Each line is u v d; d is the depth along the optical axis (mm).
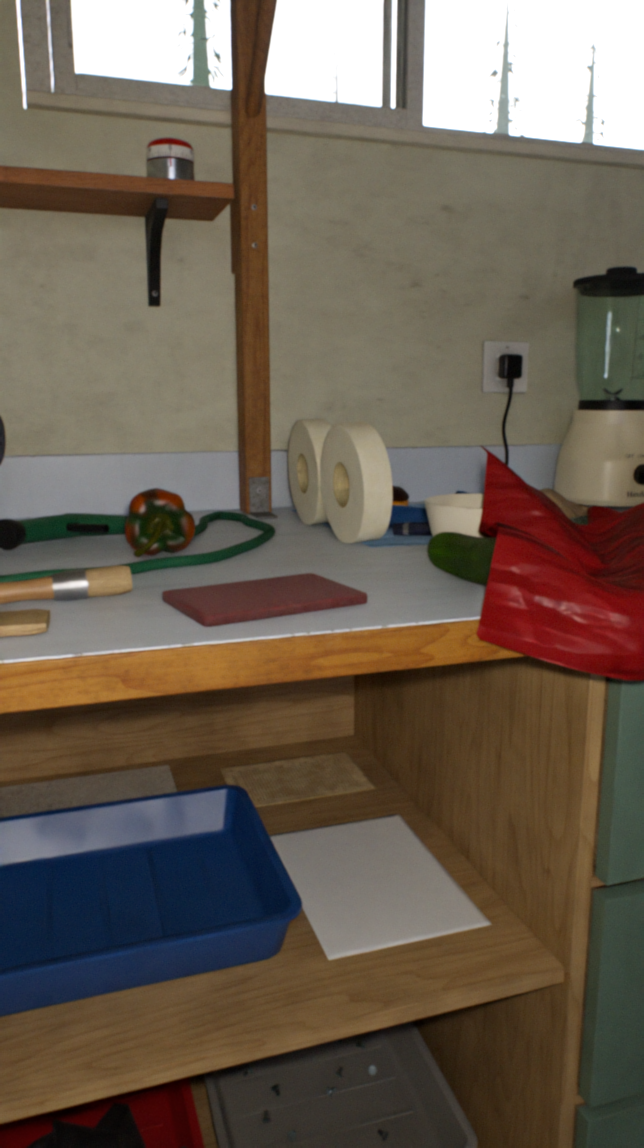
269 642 601
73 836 1040
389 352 1326
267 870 935
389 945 876
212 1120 1107
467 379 1377
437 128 1370
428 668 1114
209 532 1065
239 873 1003
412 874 1006
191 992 808
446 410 1376
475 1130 1066
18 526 937
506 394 1405
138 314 1197
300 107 1265
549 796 850
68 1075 710
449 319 1347
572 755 806
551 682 833
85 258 1161
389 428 1351
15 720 1240
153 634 609
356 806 1174
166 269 1197
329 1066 1191
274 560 883
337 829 1111
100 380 1198
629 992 836
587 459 1273
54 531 989
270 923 820
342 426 944
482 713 976
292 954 863
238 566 852
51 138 1120
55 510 1196
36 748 1258
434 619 649
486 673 961
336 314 1287
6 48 1083
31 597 694
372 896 962
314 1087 1155
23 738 1249
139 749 1309
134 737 1303
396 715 1233
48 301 1157
